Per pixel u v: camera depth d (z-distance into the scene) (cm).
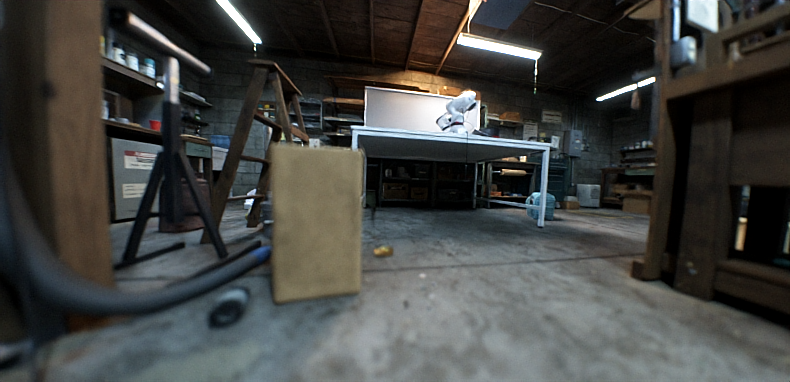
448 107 165.9
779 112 46.7
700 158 61.4
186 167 74.5
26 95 35.4
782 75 45.6
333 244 58.8
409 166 326.1
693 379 33.9
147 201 72.9
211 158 221.5
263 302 56.1
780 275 46.9
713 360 37.7
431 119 274.7
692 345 42.0
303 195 55.4
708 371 35.3
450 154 234.1
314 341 43.1
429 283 70.4
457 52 283.3
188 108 251.2
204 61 263.9
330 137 274.3
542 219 168.8
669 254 70.3
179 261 80.4
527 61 294.4
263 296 59.0
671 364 37.4
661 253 72.3
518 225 179.7
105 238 46.0
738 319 50.2
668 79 66.7
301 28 246.0
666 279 75.5
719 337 44.0
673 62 65.4
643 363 37.9
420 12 203.6
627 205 80.0
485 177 352.1
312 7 214.2
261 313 51.4
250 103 104.2
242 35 258.5
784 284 45.4
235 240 111.0
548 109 365.6
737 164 54.6
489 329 48.2
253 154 284.0
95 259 44.1
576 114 374.4
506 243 121.9
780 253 66.0
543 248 113.6
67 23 37.7
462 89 332.4
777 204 66.4
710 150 59.1
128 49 183.5
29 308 30.2
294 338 43.7
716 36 60.1
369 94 257.2
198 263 79.4
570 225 186.8
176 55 72.5
